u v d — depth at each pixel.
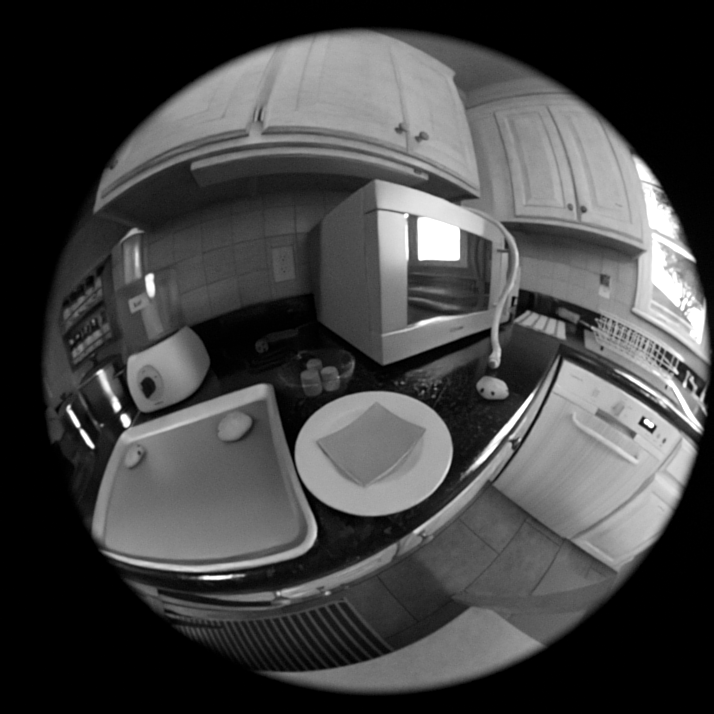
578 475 0.352
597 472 0.277
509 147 0.347
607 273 0.395
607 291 0.431
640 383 0.162
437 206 0.240
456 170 0.335
